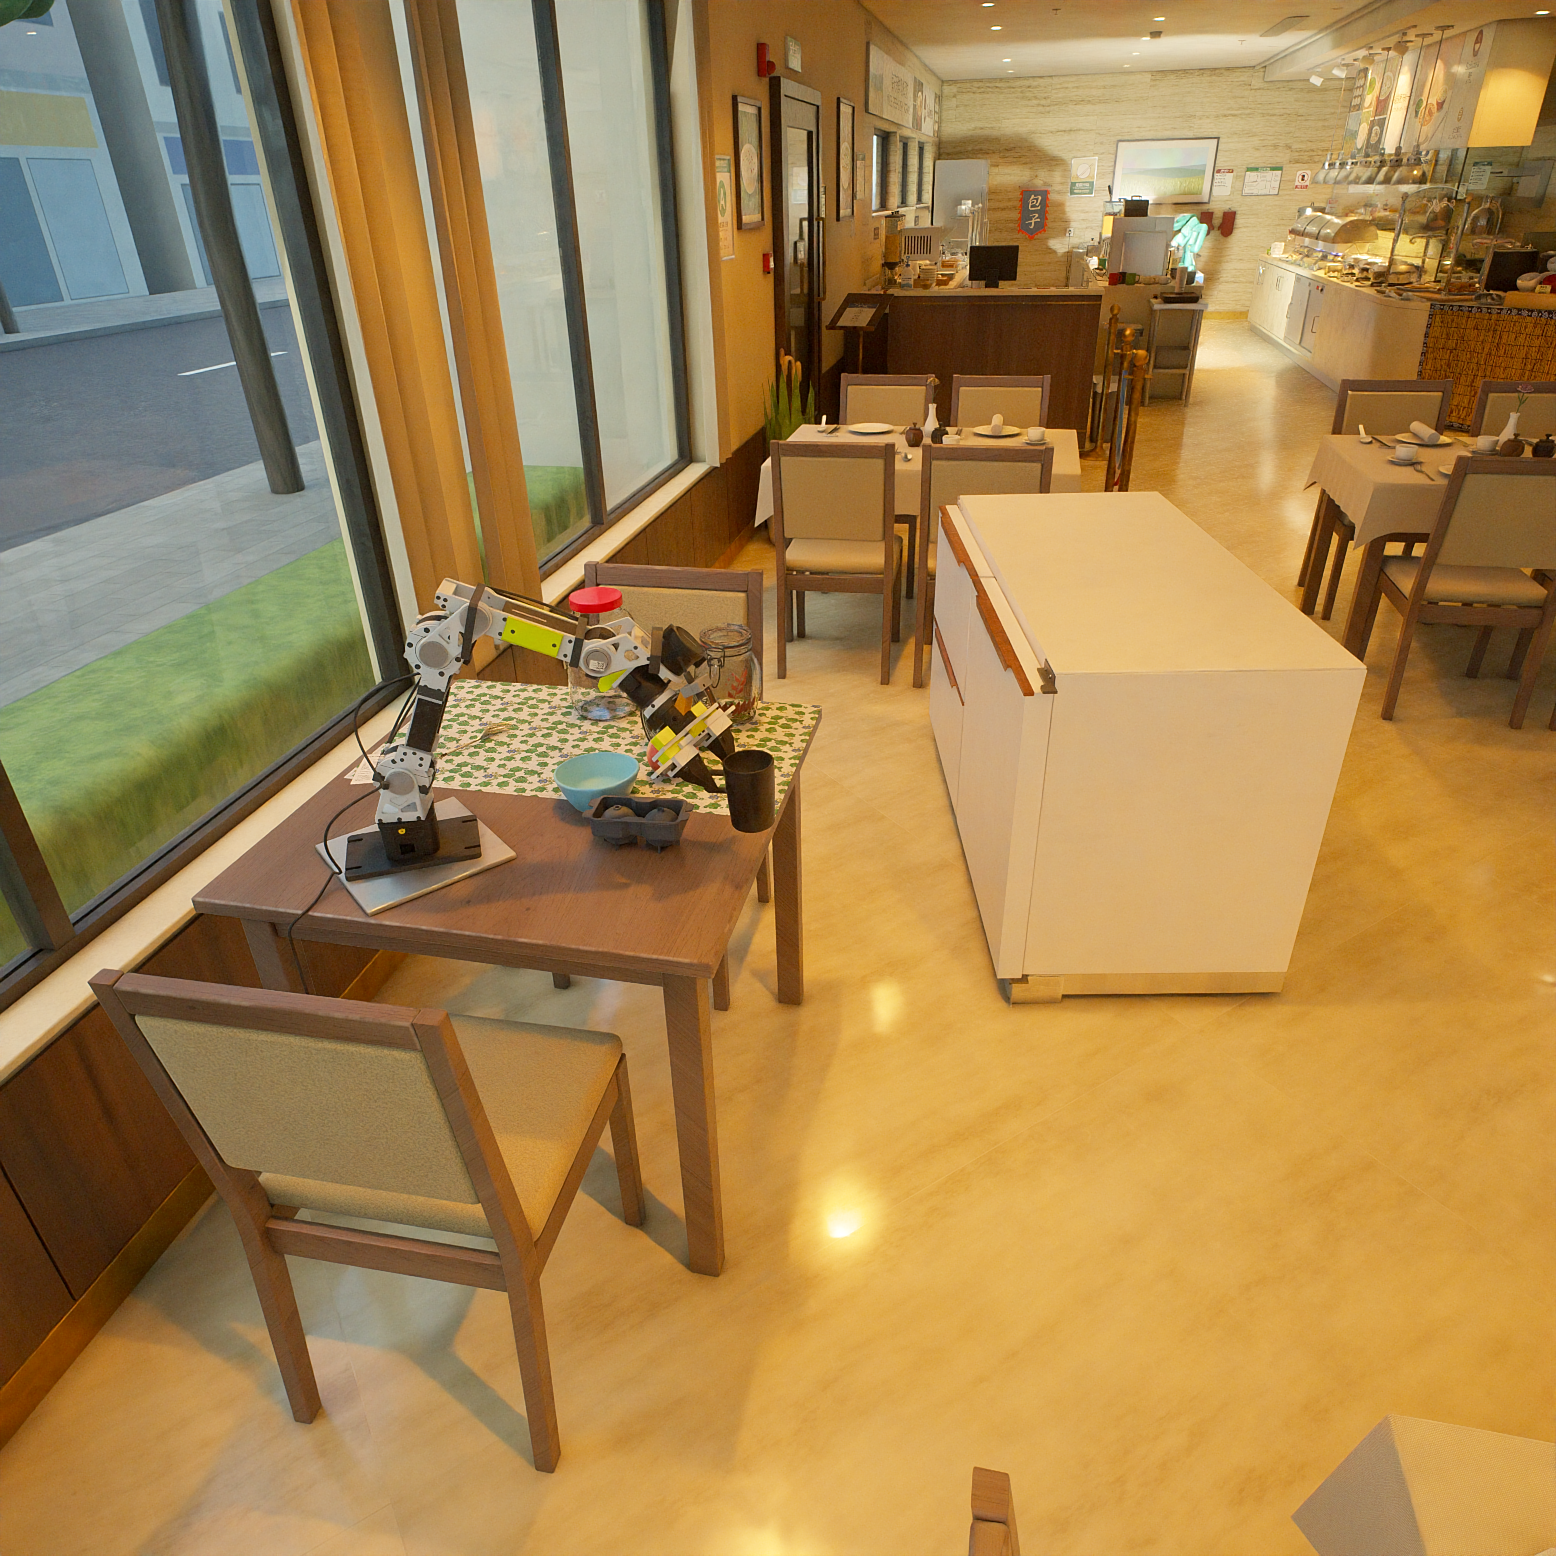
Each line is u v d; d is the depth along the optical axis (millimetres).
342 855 1730
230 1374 1750
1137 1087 2255
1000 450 3559
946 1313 1814
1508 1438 900
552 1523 1543
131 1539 1537
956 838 3127
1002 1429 1644
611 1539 1522
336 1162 1355
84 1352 1790
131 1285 1885
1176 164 13565
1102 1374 1715
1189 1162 2080
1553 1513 849
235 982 2085
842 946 2696
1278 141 13231
